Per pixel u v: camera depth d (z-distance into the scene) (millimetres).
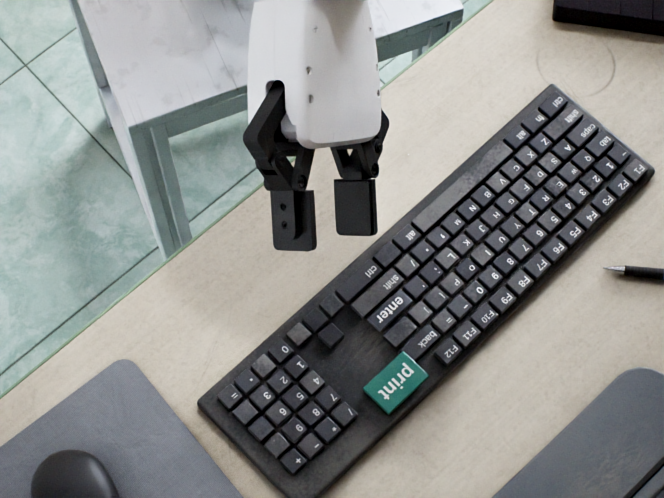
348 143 878
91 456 1001
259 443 1019
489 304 1063
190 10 1409
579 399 1039
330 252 1100
